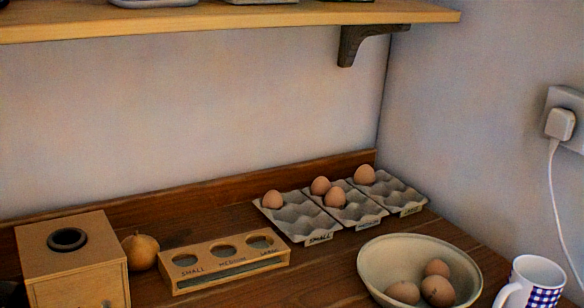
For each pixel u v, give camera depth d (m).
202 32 0.876
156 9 0.660
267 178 1.048
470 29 0.917
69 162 0.837
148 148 0.906
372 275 0.829
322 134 1.111
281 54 0.978
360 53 1.080
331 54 1.041
